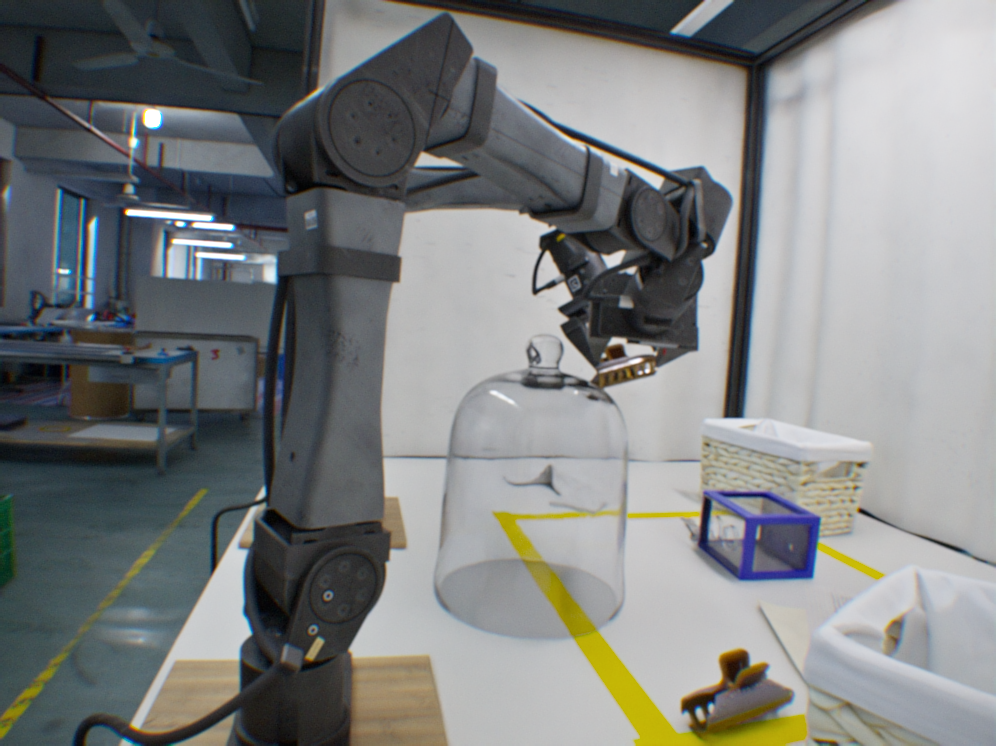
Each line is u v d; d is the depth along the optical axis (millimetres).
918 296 950
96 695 1732
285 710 348
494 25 1263
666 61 1353
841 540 887
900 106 1008
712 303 1420
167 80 5123
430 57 363
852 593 690
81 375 5807
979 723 233
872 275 1076
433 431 1301
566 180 452
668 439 1407
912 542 886
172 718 385
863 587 710
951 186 898
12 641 1944
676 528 913
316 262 341
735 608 644
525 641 553
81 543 2860
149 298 6522
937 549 856
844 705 287
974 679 337
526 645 546
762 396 1364
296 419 374
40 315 8966
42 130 7922
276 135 377
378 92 344
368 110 341
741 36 3683
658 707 459
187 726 318
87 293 10816
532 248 1309
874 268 1072
